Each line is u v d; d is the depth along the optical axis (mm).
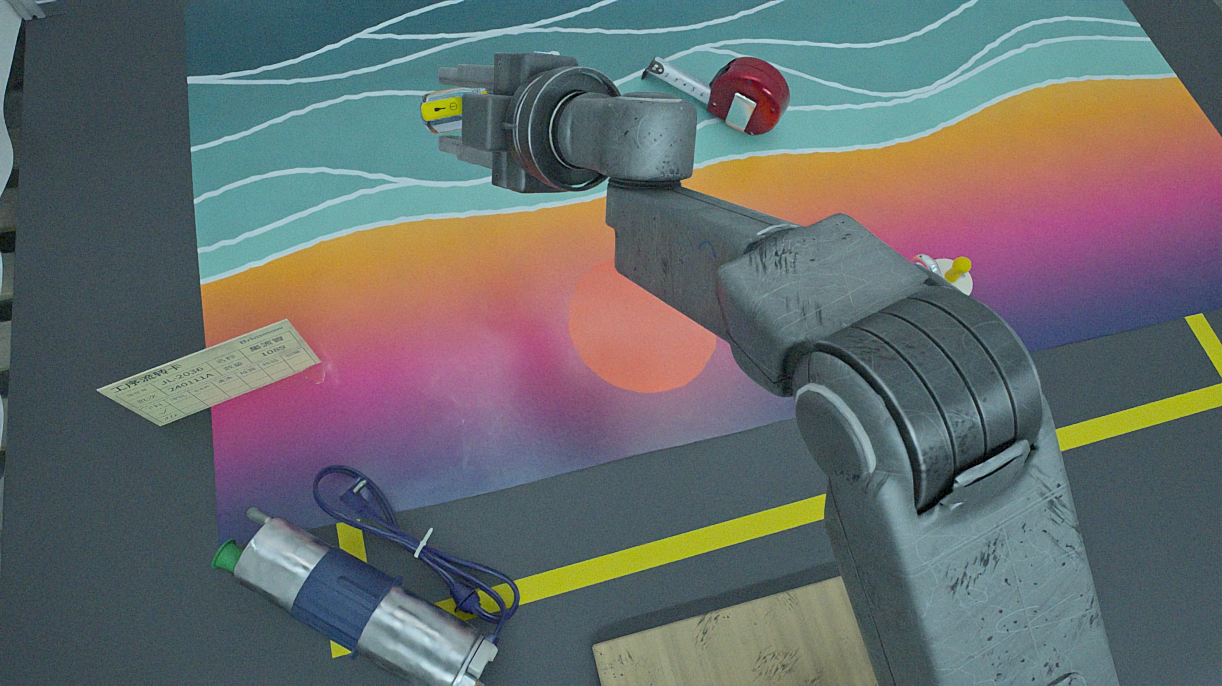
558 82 427
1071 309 672
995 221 707
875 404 219
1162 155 745
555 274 667
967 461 222
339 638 501
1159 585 578
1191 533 595
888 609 249
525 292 659
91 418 601
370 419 608
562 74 422
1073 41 803
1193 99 776
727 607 548
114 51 754
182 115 725
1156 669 553
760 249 277
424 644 494
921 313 234
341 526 574
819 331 245
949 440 217
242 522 572
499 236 682
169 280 653
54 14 768
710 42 785
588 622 553
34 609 543
